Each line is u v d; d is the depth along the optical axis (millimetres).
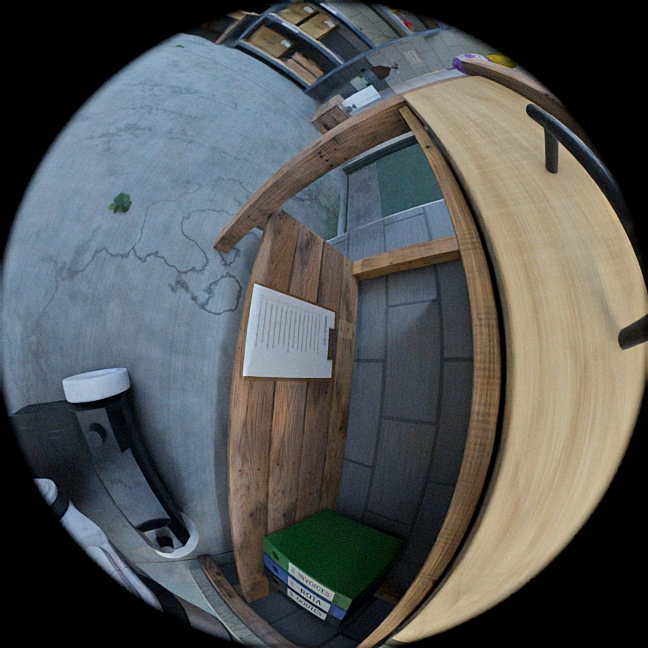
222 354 645
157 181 436
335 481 597
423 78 794
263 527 359
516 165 58
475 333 90
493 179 72
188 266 565
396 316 689
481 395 80
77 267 261
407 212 742
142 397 417
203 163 566
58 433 113
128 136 270
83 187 206
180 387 518
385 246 790
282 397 480
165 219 487
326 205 1175
